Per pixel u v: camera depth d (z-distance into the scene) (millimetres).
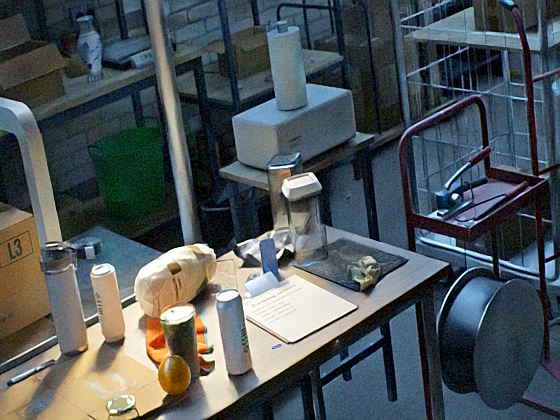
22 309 3130
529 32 4174
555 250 4102
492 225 3300
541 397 3833
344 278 2918
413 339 4389
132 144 5796
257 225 5672
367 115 6536
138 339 2833
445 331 3527
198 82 5412
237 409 2472
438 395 2987
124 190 5488
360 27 6687
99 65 5126
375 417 3932
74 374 2680
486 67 7445
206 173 6158
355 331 2687
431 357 2959
